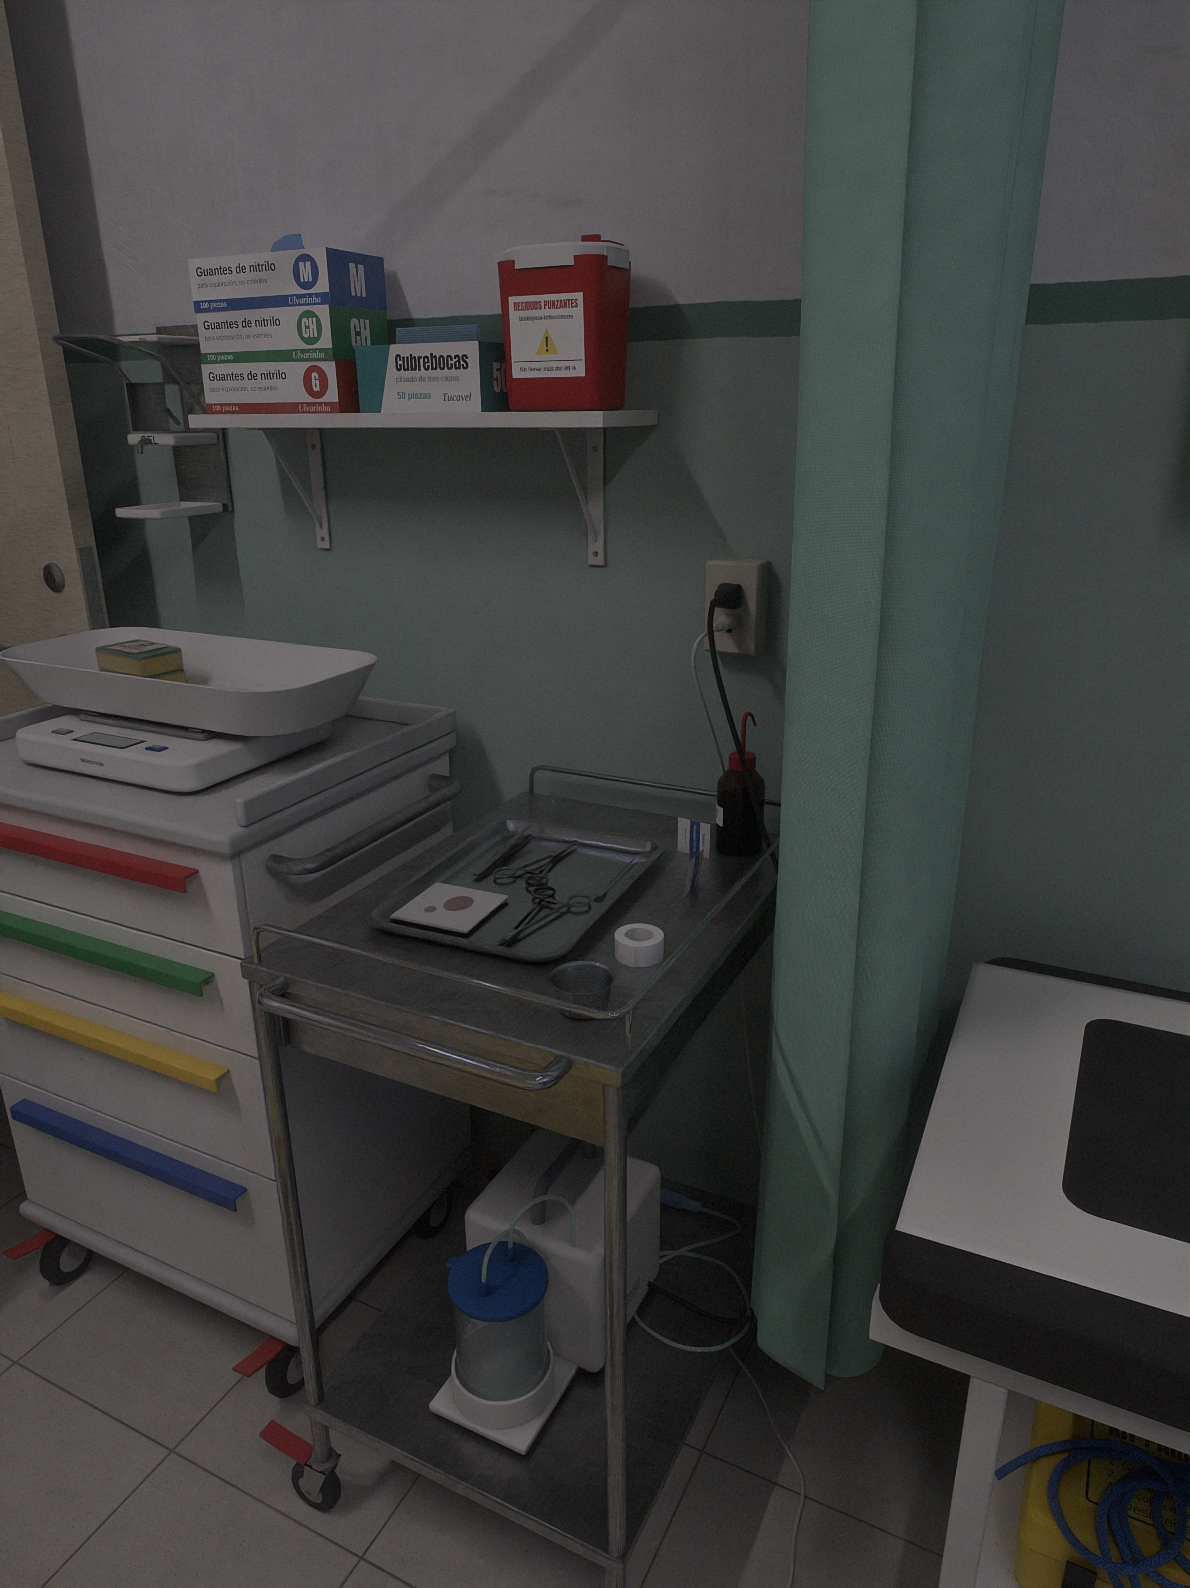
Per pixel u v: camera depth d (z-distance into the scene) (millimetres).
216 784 1411
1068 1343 802
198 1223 1553
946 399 901
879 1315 911
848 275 871
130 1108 1538
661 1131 1762
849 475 916
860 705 970
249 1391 1606
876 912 1049
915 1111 1274
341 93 1436
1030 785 1315
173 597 1880
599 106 1291
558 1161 1401
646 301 1340
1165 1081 1069
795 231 1237
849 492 920
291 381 1448
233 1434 1539
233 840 1249
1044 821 1321
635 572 1464
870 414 891
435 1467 1273
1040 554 1228
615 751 1569
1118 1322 797
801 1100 1138
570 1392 1367
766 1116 1245
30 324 1613
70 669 1455
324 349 1406
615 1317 1050
